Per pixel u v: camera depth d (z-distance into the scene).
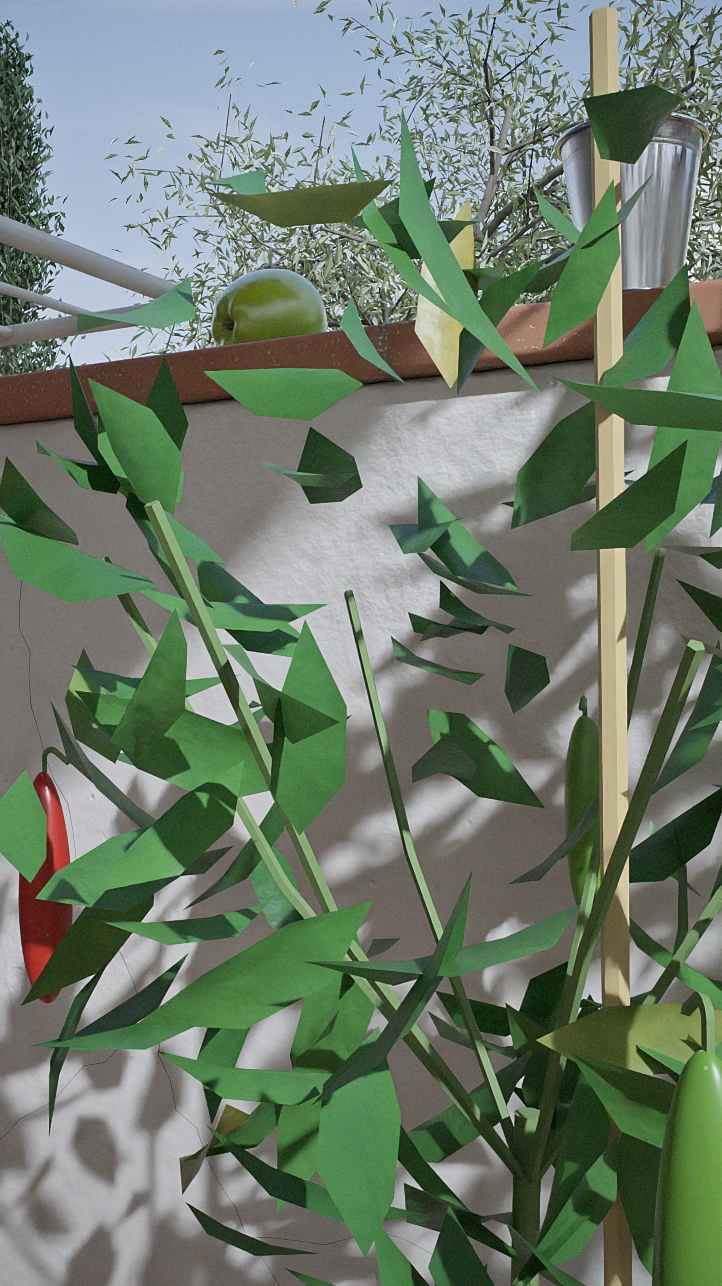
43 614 0.857
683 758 0.523
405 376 0.726
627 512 0.348
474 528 0.711
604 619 0.428
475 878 0.715
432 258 0.314
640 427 0.667
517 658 0.530
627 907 0.430
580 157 0.727
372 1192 0.306
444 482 0.719
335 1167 0.309
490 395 0.705
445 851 0.723
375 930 0.745
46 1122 0.864
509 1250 0.419
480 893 0.714
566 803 0.609
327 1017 0.501
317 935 0.287
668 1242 0.237
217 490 0.790
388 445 0.735
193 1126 0.808
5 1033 0.880
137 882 0.354
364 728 0.746
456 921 0.274
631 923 0.549
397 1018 0.272
